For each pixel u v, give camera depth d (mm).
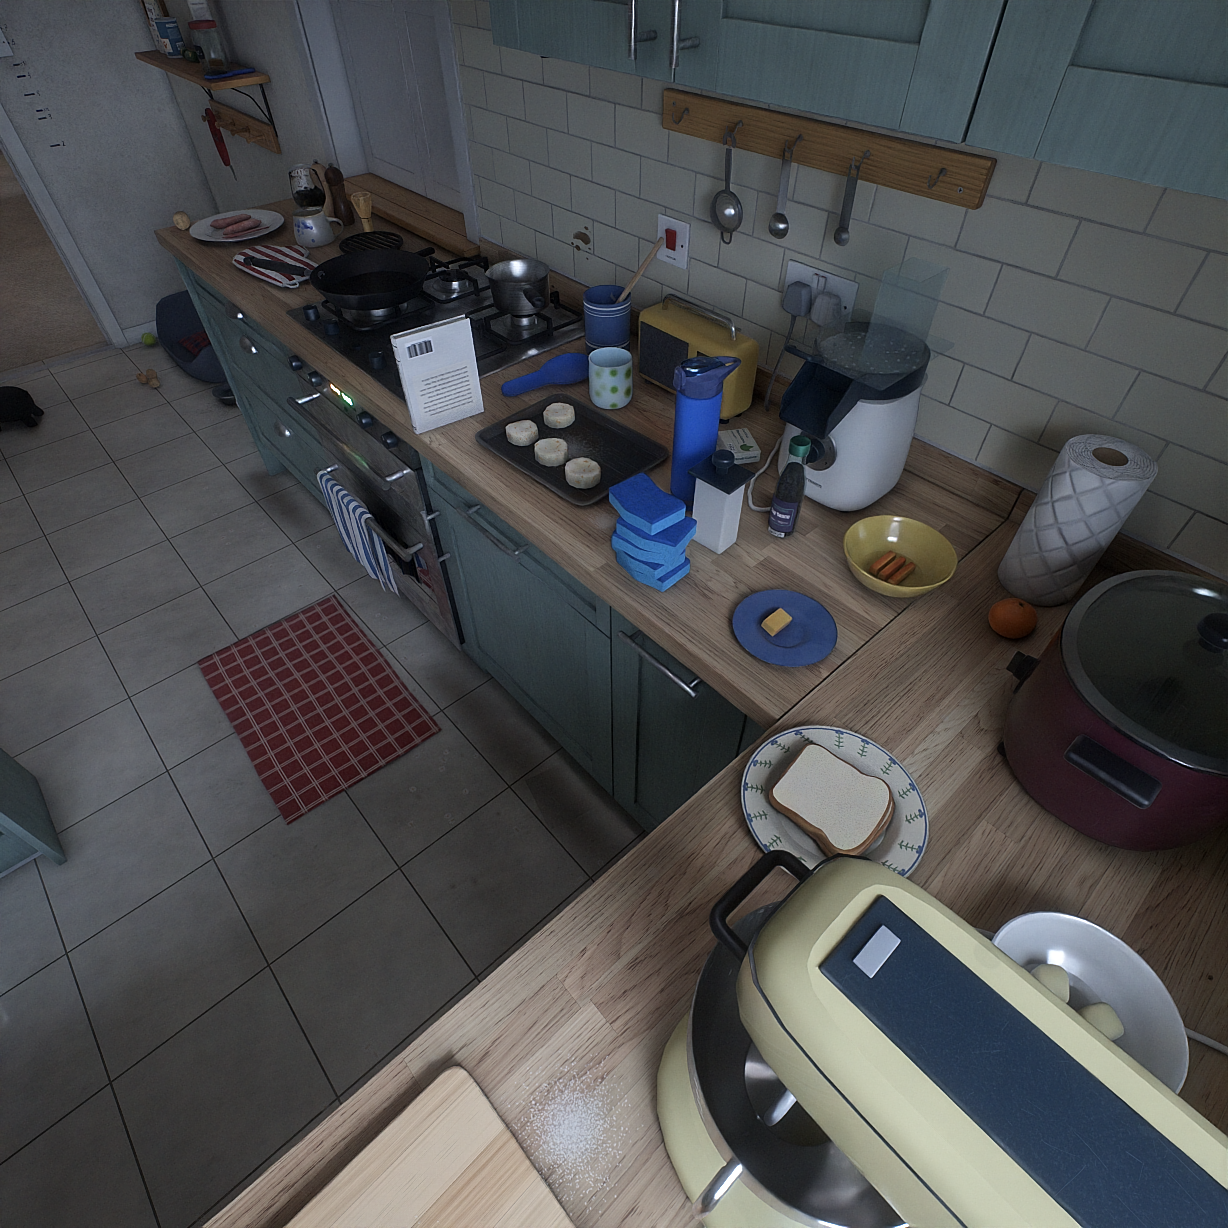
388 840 1755
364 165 2398
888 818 781
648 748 1378
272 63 2348
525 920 1619
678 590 1064
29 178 3022
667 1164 594
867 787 793
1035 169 914
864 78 727
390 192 2271
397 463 1580
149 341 3550
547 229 1701
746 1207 547
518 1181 572
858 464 1103
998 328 1044
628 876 764
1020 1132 324
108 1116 1371
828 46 738
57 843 1736
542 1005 678
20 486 2780
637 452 1311
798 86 781
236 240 2065
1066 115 620
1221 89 543
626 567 1086
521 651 1660
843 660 968
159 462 2884
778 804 781
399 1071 642
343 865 1712
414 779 1872
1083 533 933
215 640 2215
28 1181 1304
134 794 1849
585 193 1545
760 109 1135
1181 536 998
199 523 2613
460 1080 620
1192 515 975
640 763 1448
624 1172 591
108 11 2922
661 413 1407
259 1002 1507
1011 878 759
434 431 1369
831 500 1166
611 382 1366
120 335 3547
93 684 2100
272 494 2730
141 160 3248
